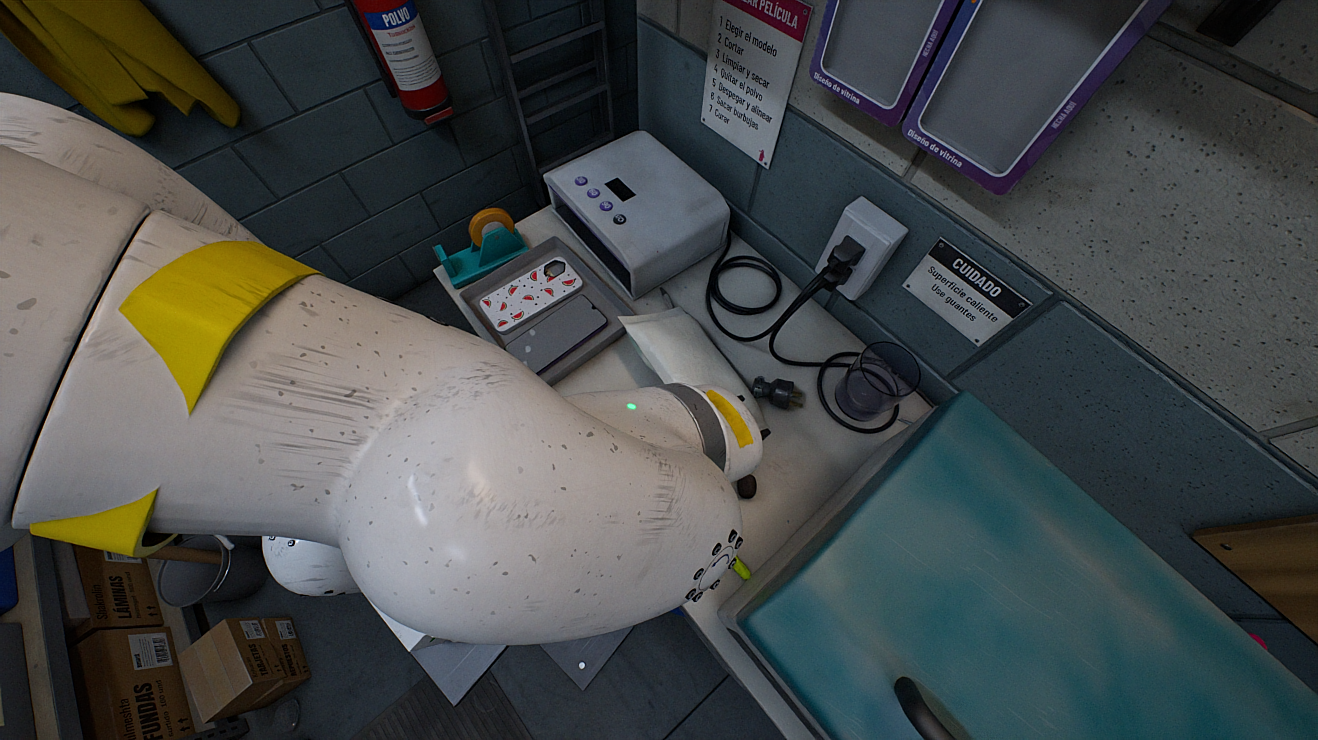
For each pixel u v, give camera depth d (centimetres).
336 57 114.8
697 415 25.0
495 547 10.2
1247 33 24.3
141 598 118.3
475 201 178.8
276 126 116.8
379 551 9.9
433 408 11.4
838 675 32.0
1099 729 29.3
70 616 99.0
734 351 67.0
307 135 123.3
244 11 96.5
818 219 61.5
